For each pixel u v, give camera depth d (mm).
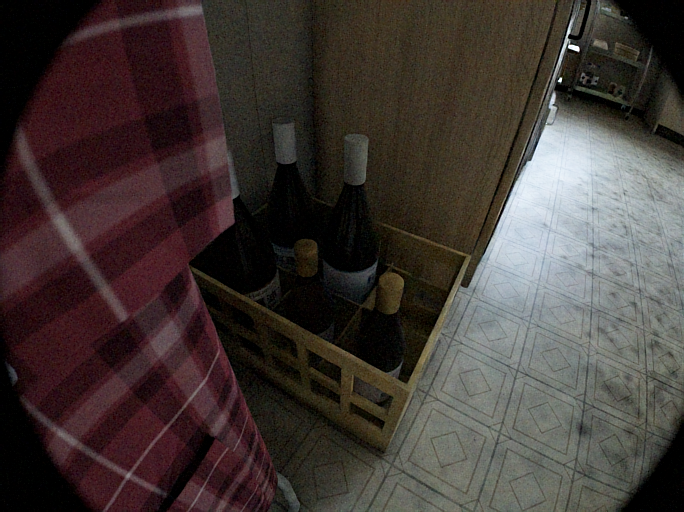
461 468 516
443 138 550
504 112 473
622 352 696
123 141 71
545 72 412
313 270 443
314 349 423
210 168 97
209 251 535
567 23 398
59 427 91
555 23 370
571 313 782
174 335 133
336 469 509
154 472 145
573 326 751
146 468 139
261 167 600
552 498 475
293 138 494
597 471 502
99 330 80
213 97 86
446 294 616
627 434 550
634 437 544
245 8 428
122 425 119
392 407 408
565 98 2544
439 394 616
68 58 53
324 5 518
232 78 465
